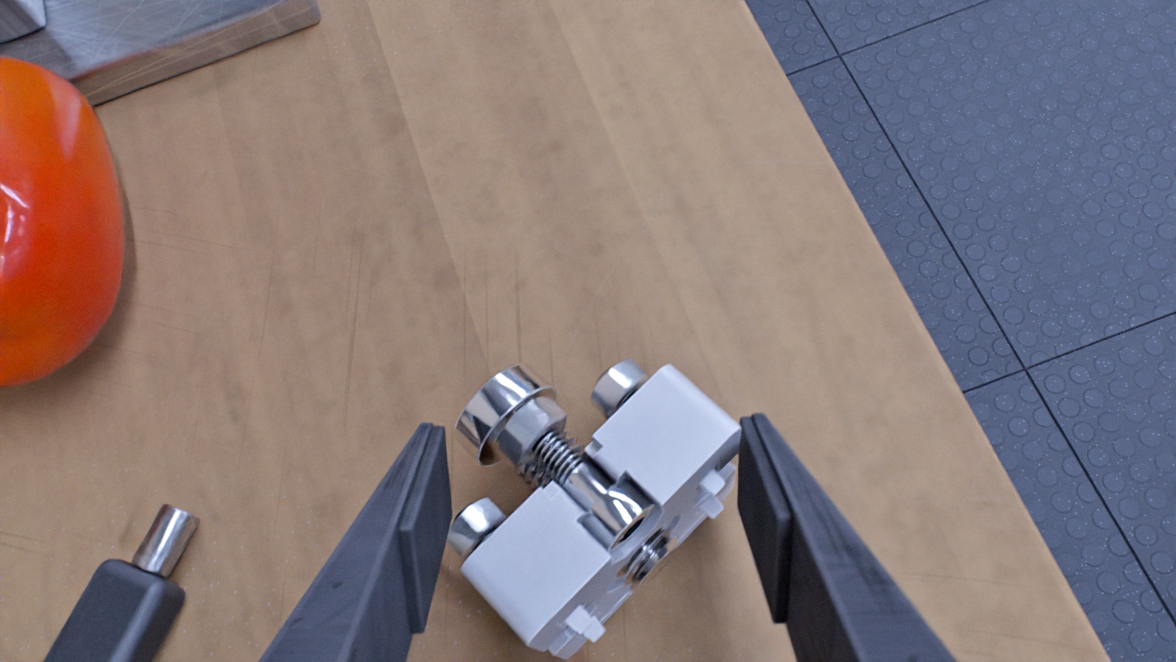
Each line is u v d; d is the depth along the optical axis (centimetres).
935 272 114.4
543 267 20.3
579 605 14.2
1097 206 114.9
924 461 17.7
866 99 124.9
